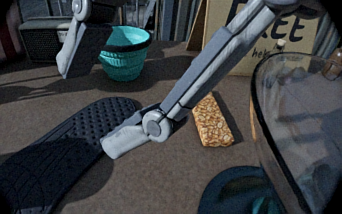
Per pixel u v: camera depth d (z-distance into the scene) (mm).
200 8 331
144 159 197
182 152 210
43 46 303
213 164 201
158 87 305
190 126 243
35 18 289
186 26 1532
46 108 238
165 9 1395
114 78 301
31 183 152
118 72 283
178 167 194
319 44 1752
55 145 188
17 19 285
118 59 259
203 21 361
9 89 260
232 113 274
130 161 193
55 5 3613
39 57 319
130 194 166
